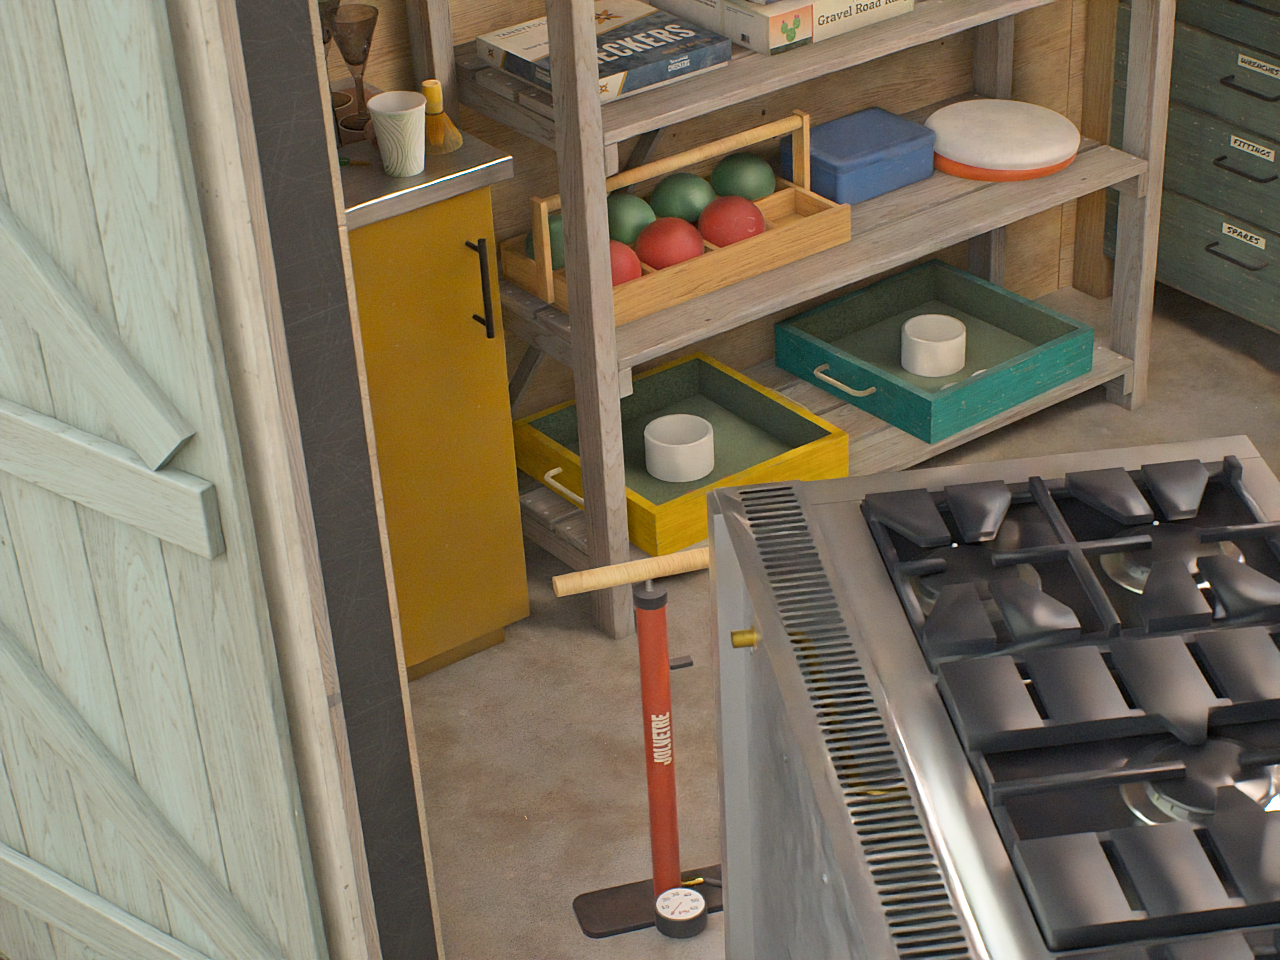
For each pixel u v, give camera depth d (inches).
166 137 87.54
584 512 154.34
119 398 96.46
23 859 124.31
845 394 173.48
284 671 104.86
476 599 151.15
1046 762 90.85
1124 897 82.30
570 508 163.26
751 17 146.55
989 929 82.69
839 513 105.45
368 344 137.17
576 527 161.23
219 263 93.07
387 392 139.54
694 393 174.40
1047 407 180.89
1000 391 170.48
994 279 186.97
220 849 111.51
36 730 115.19
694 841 140.48
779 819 105.51
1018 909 83.47
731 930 120.12
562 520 162.70
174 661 105.58
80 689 112.15
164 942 118.53
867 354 178.54
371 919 111.90
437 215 135.95
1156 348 187.87
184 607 102.84
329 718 104.70
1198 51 175.33
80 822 119.07
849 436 169.72
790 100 170.05
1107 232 190.53
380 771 107.94
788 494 106.91
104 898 121.51
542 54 144.17
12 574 110.73
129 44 86.20
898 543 103.93
